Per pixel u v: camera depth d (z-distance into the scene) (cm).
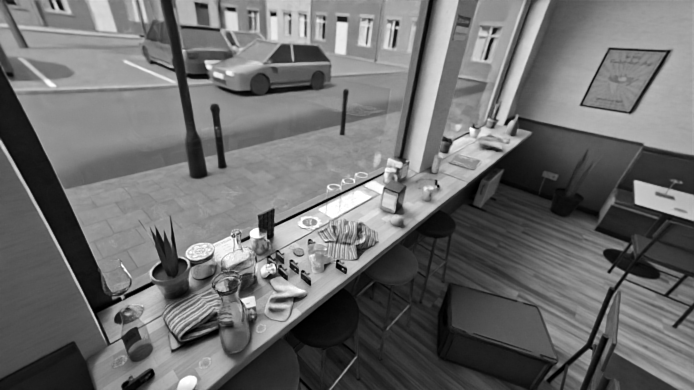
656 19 298.6
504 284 255.3
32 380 79.8
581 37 335.1
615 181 354.5
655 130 321.0
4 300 68.9
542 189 407.7
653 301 256.2
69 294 77.6
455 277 257.5
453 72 202.9
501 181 440.5
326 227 148.6
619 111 332.3
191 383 80.7
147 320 98.2
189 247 114.6
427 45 189.9
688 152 311.9
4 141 70.1
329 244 140.4
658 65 305.0
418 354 192.0
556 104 367.9
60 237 84.5
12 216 64.1
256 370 113.0
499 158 270.5
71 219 84.7
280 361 116.8
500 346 171.2
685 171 308.7
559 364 196.2
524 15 325.8
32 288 71.6
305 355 184.8
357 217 163.0
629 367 150.2
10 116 69.3
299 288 115.4
